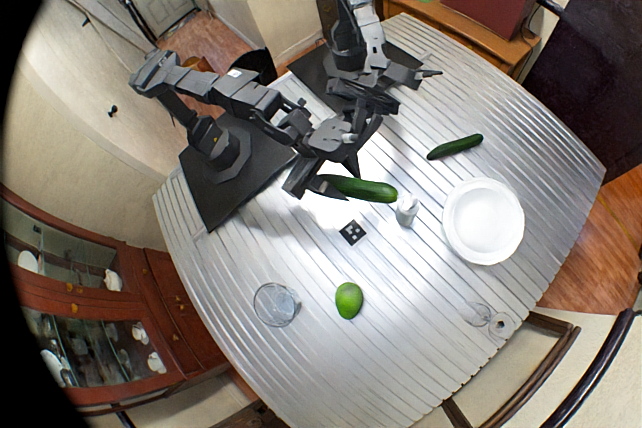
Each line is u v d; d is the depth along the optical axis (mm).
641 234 1308
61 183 294
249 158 677
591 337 411
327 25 1831
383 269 591
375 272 589
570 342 458
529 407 373
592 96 990
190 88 281
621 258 1253
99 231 572
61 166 280
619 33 614
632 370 194
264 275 578
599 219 1385
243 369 466
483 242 603
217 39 2218
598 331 403
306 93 814
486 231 615
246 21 1594
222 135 619
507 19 881
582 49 853
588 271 1247
